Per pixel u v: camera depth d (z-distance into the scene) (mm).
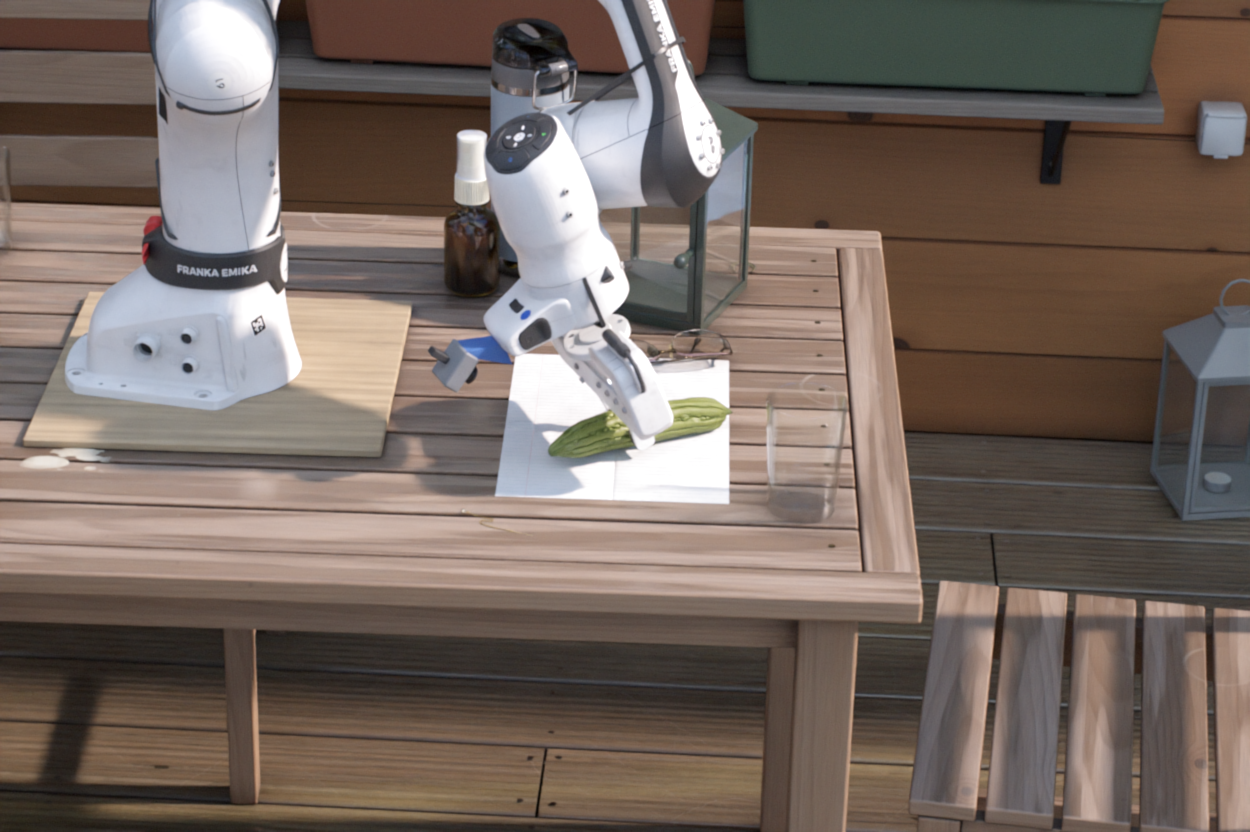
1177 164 4293
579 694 3809
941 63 4031
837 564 2613
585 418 2852
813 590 2571
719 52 4176
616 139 2667
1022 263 4371
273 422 2810
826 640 2637
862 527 2675
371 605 2662
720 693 3819
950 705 2959
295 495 2701
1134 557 4163
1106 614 3126
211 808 3566
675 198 2670
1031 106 4024
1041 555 4162
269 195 2809
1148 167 4297
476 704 3784
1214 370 4165
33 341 2975
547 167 2611
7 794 3579
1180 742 2909
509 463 2766
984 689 2988
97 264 3145
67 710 3747
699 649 3914
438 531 2648
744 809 3588
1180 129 4270
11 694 3778
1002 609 3166
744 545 2639
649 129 2651
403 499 2700
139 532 2634
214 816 3551
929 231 4357
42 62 3635
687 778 3644
